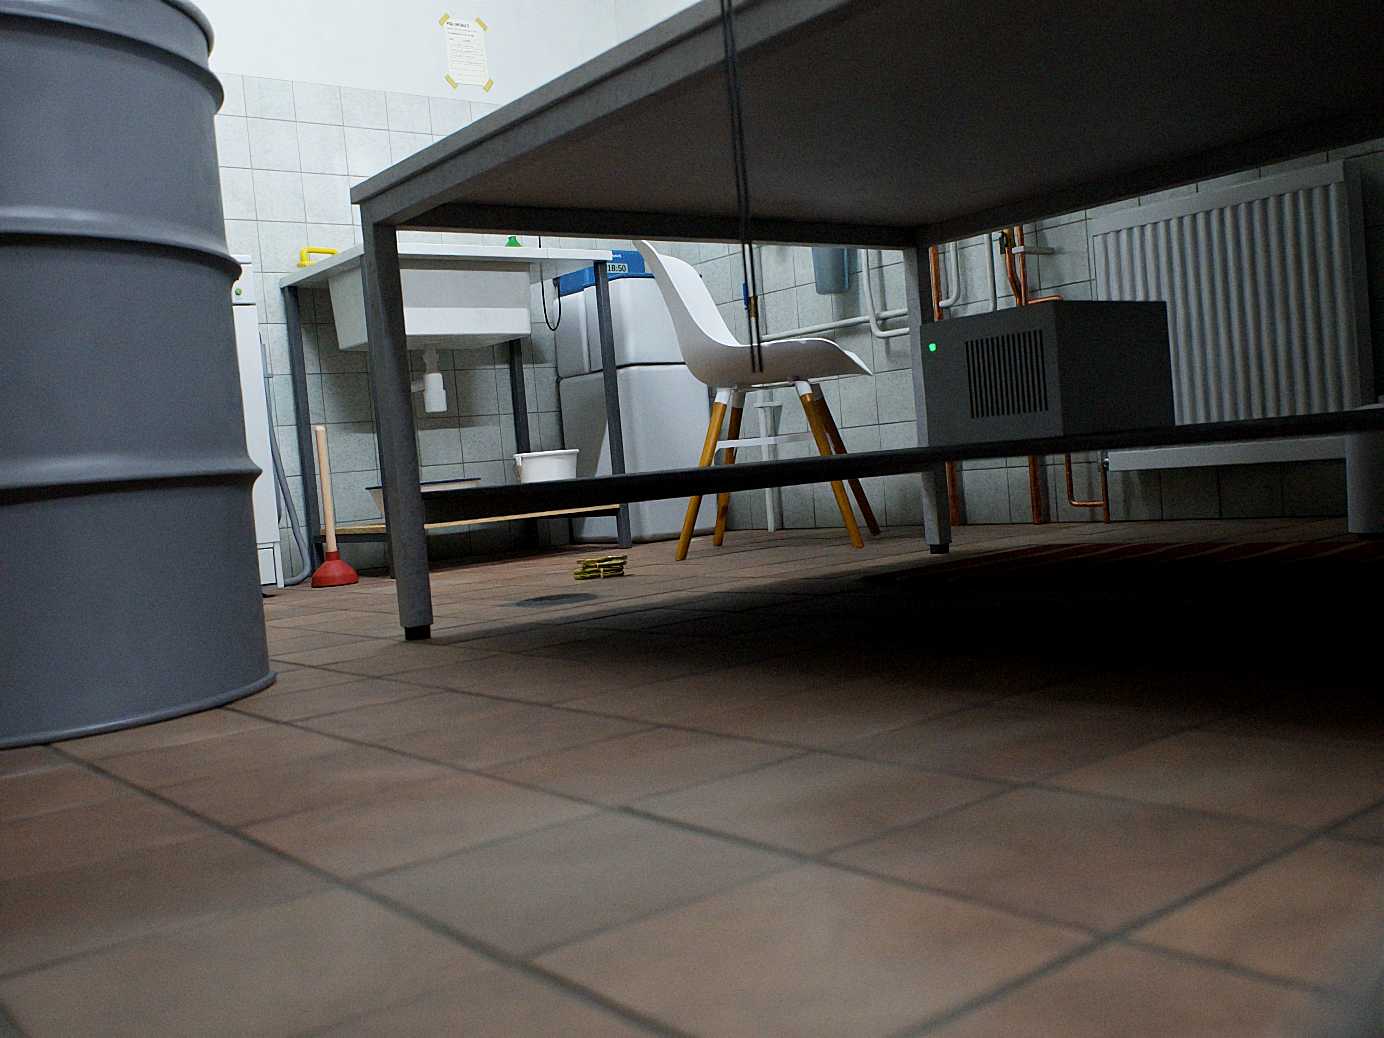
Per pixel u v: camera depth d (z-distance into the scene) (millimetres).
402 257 3643
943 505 2868
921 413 2865
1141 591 1922
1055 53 1615
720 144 1929
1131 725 1072
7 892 873
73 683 1456
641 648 1787
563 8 4654
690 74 1432
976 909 683
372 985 652
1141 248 3134
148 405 1531
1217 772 907
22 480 1418
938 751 1041
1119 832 793
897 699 1266
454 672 1713
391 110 4238
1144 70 1728
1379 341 2828
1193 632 1515
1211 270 3006
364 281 3555
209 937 747
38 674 1437
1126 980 581
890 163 2161
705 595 2427
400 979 657
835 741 1106
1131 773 924
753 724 1207
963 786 931
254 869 876
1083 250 3372
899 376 3893
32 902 845
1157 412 2086
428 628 2130
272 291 3984
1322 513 2958
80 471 1458
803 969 623
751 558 3208
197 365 1608
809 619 1942
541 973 653
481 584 3136
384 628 2332
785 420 4291
